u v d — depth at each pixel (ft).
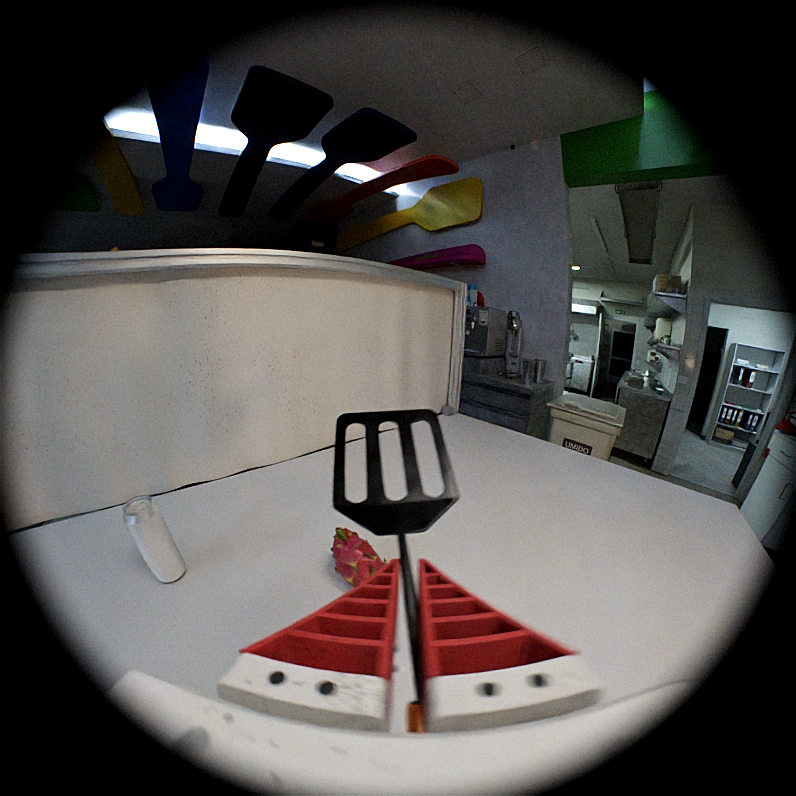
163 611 0.842
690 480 6.602
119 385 1.387
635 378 8.119
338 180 7.892
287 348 2.388
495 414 6.509
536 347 7.060
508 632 0.198
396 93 3.935
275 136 4.483
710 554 1.074
